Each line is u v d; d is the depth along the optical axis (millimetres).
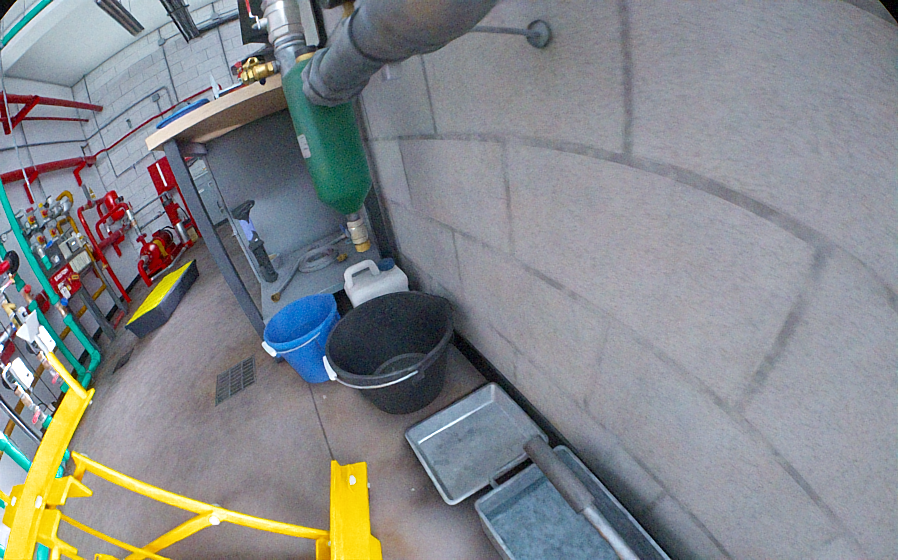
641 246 282
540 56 231
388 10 102
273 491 723
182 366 1222
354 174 494
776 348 184
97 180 2138
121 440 945
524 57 248
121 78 1482
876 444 92
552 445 688
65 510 687
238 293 861
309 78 264
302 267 1148
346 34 151
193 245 3328
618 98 201
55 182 1246
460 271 713
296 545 619
